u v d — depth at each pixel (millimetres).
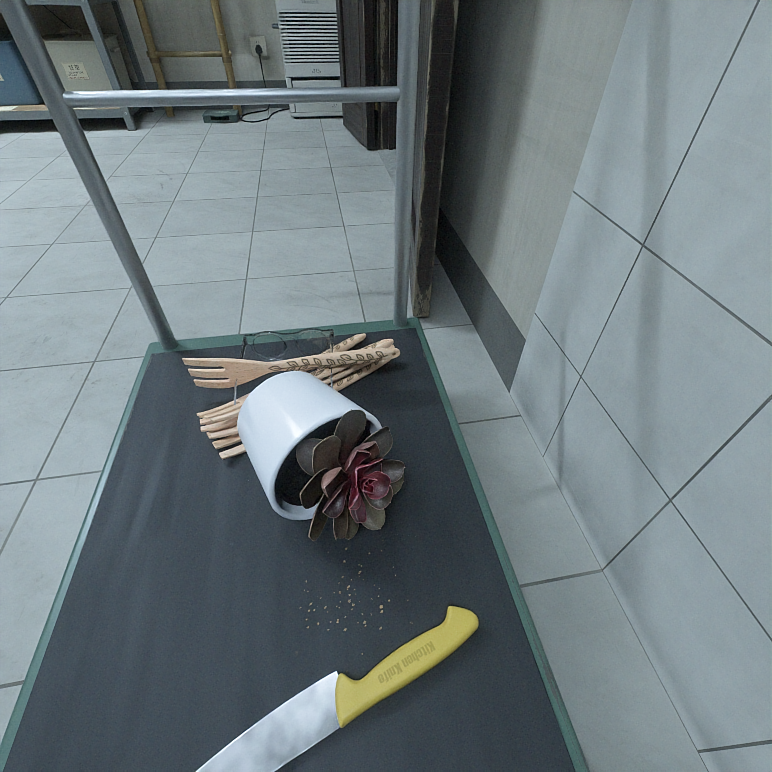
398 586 428
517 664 381
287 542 459
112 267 1174
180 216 1423
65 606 410
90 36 2088
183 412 591
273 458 396
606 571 586
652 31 407
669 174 407
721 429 383
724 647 407
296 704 353
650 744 461
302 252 1255
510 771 330
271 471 394
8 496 663
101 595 418
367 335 724
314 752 336
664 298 430
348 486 426
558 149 583
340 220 1421
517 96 677
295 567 440
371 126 1909
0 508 649
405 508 491
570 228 576
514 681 372
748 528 368
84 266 1176
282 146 2010
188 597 418
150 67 2336
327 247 1281
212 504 491
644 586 511
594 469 586
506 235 774
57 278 1128
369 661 381
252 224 1388
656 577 489
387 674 360
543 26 584
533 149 647
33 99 2087
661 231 424
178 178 1681
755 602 370
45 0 1787
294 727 342
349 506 405
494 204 811
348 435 431
